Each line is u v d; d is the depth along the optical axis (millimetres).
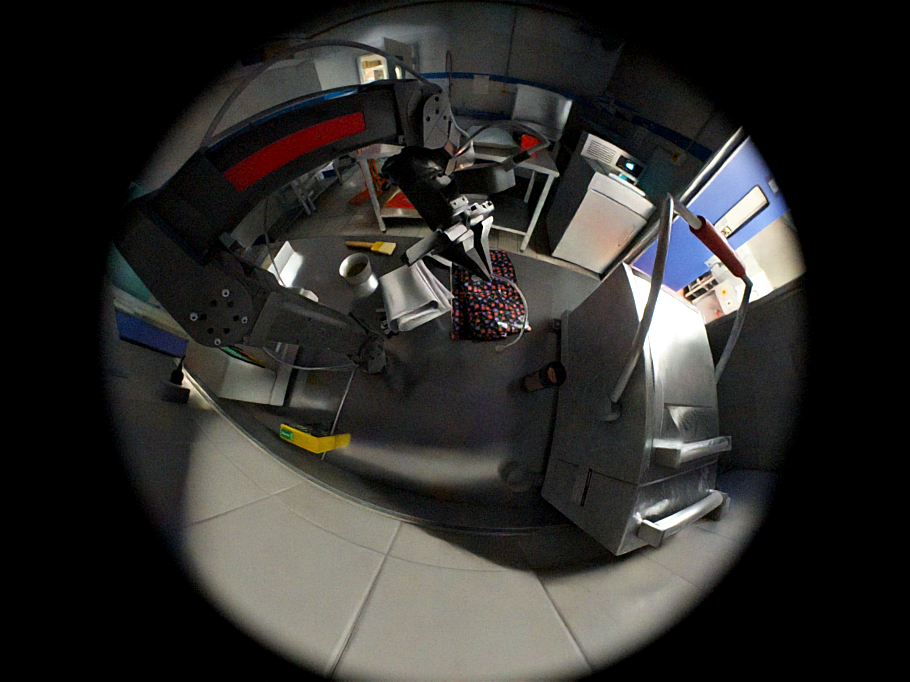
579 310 373
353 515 209
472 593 100
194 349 204
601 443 218
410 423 392
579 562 131
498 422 397
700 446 105
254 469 184
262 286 107
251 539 70
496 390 420
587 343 326
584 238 1333
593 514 165
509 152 935
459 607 80
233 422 263
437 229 202
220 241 77
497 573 134
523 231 1494
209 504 66
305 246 570
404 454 369
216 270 59
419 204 187
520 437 385
